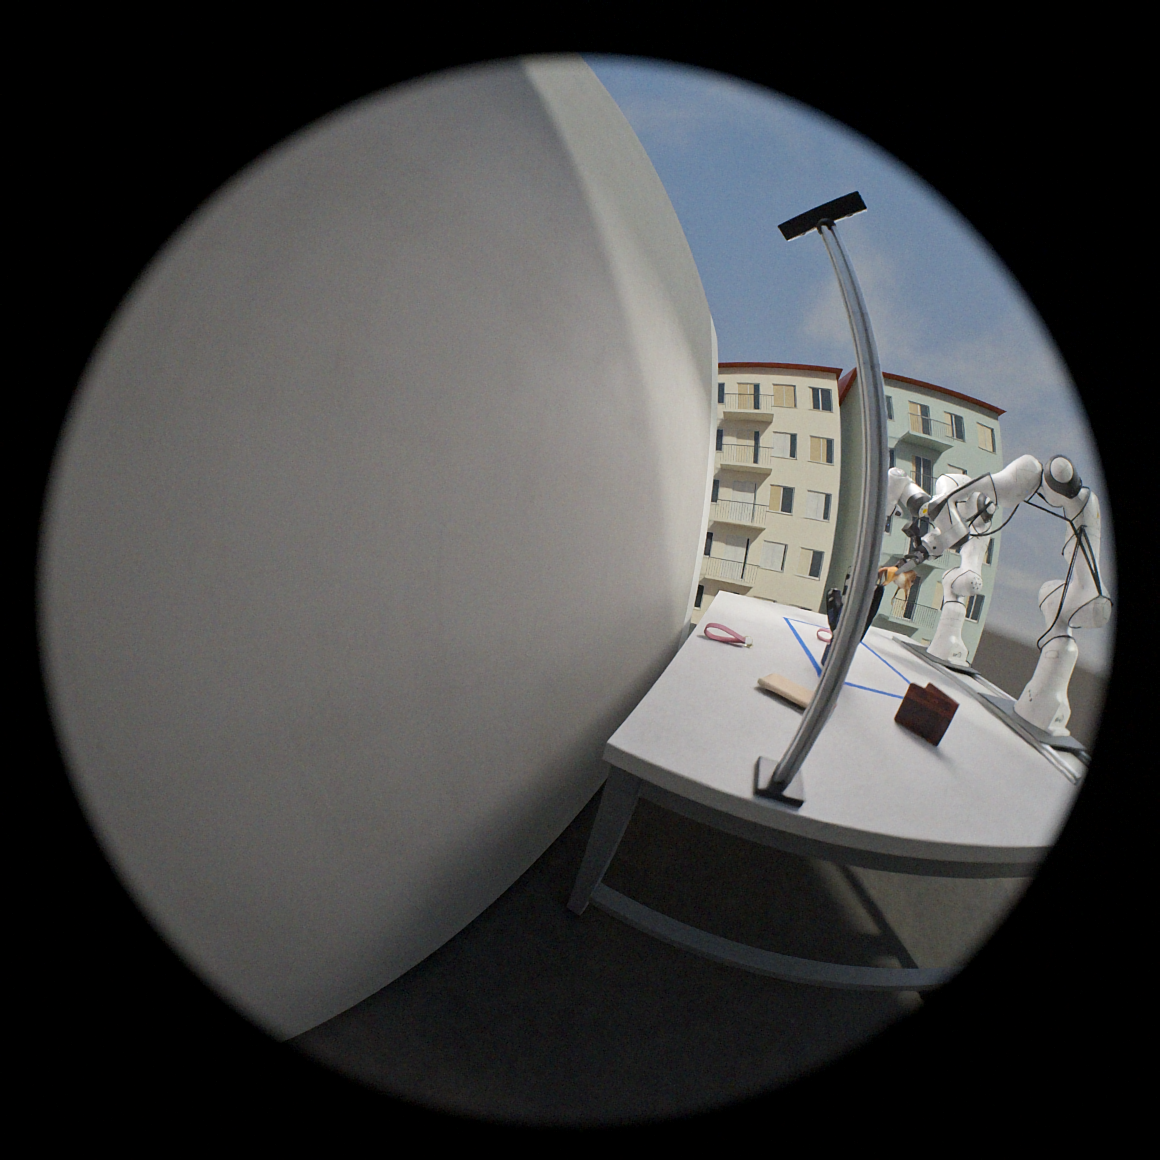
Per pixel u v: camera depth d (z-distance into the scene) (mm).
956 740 177
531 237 181
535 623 394
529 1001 201
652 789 284
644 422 563
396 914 211
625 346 425
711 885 515
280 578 129
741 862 575
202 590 80
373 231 72
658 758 278
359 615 188
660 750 291
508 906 455
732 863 579
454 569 263
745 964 186
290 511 127
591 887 386
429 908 271
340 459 147
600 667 634
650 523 714
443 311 161
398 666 227
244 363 63
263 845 93
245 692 108
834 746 263
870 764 211
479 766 346
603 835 342
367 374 139
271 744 123
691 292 753
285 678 137
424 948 251
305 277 61
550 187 146
